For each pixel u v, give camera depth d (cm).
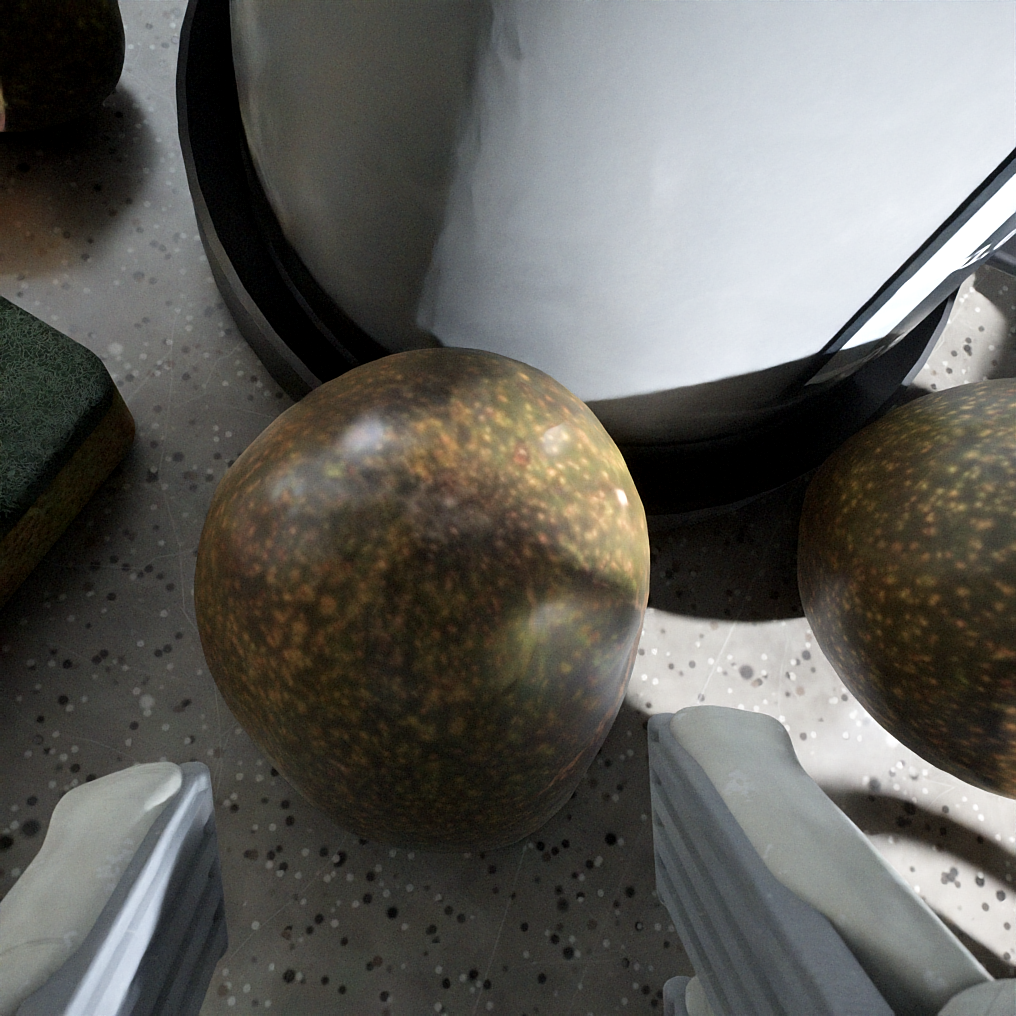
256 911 19.1
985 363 25.2
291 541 12.7
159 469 20.8
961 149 11.6
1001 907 21.8
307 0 13.4
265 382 21.7
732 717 9.9
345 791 13.7
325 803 14.3
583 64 11.0
